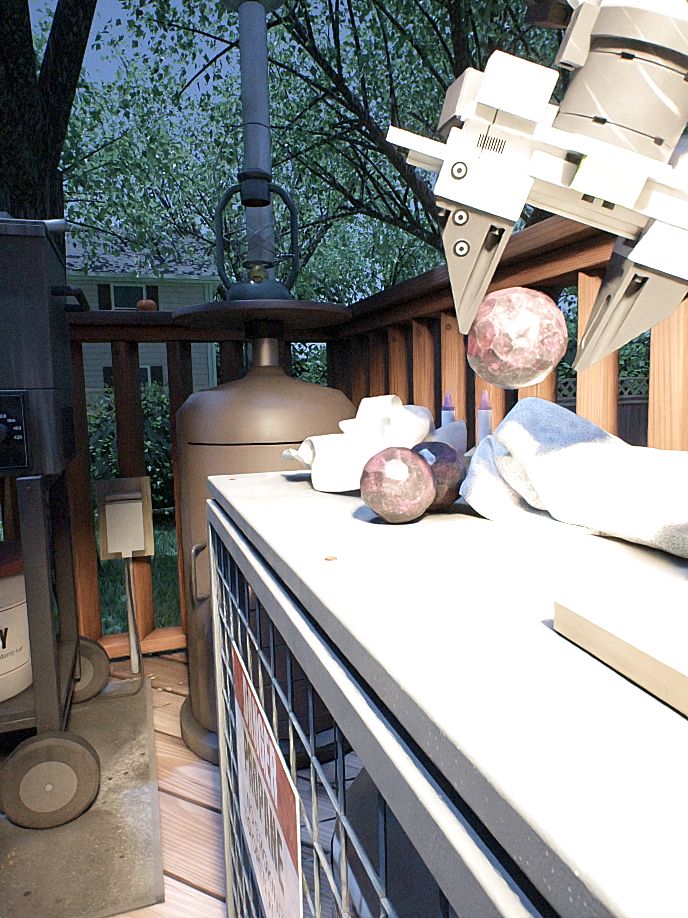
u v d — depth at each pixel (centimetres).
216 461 126.2
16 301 110.1
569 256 87.2
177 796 123.6
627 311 32.2
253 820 53.8
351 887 58.0
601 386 85.8
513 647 23.4
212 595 74.5
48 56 420.6
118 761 134.2
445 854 17.6
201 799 121.4
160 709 157.1
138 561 178.2
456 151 29.1
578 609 23.2
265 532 44.2
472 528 43.7
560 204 31.1
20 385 111.6
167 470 649.0
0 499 166.4
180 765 132.9
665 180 28.8
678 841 13.3
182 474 135.3
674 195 29.8
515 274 99.5
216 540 72.9
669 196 29.8
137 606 178.5
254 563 45.9
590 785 15.2
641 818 14.0
